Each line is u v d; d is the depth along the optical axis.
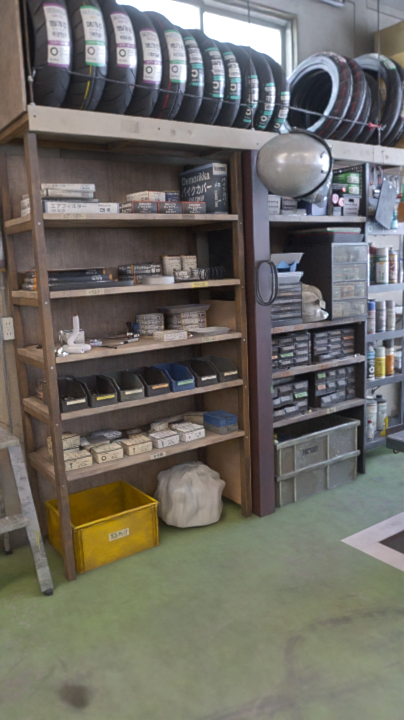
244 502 2.614
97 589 2.086
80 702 1.536
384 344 3.228
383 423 3.401
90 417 2.539
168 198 2.415
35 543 2.065
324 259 2.727
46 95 1.874
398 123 2.806
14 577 2.188
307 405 2.842
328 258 2.705
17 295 2.170
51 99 1.892
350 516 2.584
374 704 1.481
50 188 2.034
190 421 2.665
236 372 2.479
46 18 1.748
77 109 1.983
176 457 2.834
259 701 1.514
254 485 2.616
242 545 2.367
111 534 2.257
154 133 2.070
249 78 2.299
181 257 2.553
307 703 1.498
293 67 2.988
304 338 2.744
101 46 1.864
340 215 2.769
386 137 2.866
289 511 2.666
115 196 2.471
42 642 1.795
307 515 2.616
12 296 2.231
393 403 3.801
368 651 1.688
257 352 2.470
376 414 3.396
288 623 1.841
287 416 2.734
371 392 3.653
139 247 2.569
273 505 2.646
